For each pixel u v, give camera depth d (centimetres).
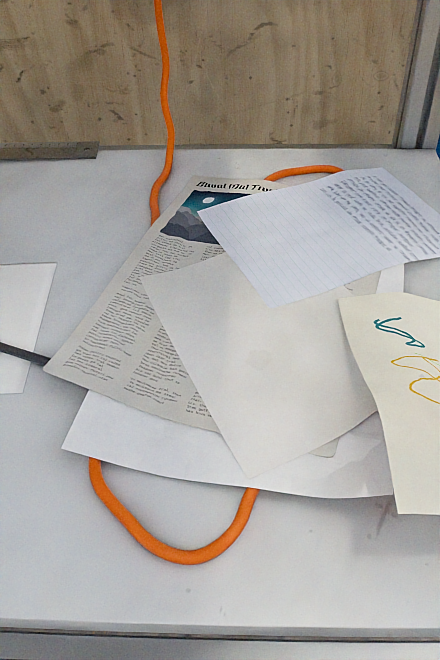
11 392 43.3
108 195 60.7
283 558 34.5
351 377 41.9
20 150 66.6
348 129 77.3
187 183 61.7
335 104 74.9
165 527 36.0
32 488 38.0
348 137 78.1
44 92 74.8
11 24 68.9
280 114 76.1
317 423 39.5
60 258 53.9
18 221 58.0
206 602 32.9
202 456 39.0
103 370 43.2
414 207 57.4
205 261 52.3
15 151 66.4
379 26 68.0
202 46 70.3
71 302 49.8
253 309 47.4
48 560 34.7
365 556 34.4
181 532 35.7
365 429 38.5
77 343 44.8
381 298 47.3
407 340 43.4
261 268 50.7
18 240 55.9
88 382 42.1
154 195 59.0
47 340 46.9
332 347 44.4
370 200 57.3
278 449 38.4
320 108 75.4
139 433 40.3
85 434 39.5
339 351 44.0
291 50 70.3
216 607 32.7
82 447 38.9
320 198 58.3
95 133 78.7
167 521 36.3
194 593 33.2
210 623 32.1
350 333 44.5
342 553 34.6
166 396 42.4
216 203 58.3
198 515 36.5
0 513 36.8
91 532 35.9
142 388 42.7
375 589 33.1
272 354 44.1
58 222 57.7
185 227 55.8
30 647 32.9
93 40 70.1
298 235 54.1
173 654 32.5
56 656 32.5
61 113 76.8
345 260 51.5
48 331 47.6
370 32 68.5
